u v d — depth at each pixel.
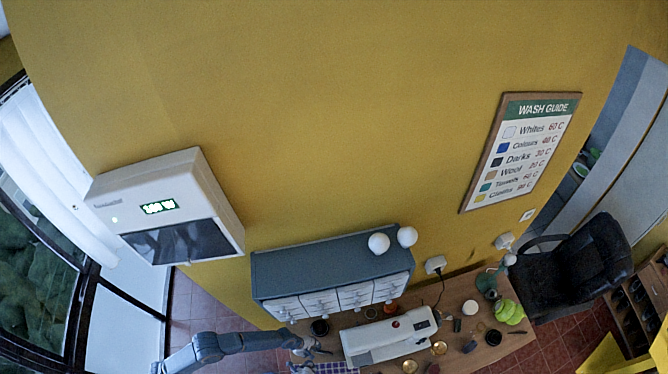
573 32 0.416
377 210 0.752
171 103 0.391
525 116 0.582
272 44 0.369
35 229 0.748
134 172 0.424
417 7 0.364
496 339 1.026
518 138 0.640
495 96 0.533
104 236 1.268
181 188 0.428
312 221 0.724
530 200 0.982
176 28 0.304
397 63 0.439
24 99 0.624
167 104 0.389
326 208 0.695
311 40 0.379
